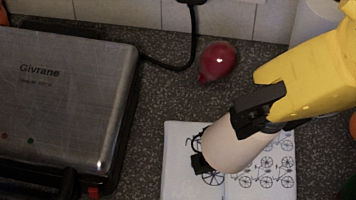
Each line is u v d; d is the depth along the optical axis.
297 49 0.541
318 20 0.911
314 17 0.912
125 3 1.084
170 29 1.136
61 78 0.936
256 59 1.133
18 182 0.948
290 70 0.545
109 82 0.945
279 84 0.561
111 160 0.896
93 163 0.876
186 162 1.002
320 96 0.533
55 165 0.878
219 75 1.068
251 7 1.084
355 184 1.019
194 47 1.083
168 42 1.126
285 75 0.550
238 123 0.631
